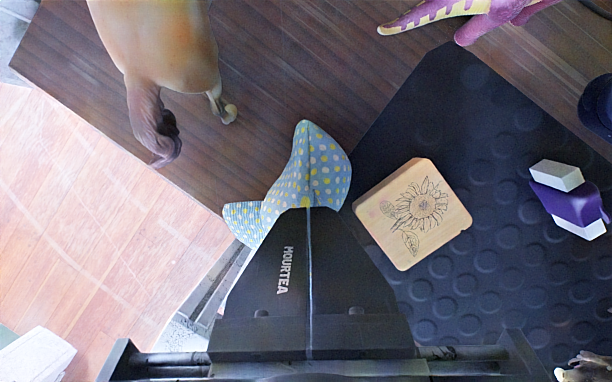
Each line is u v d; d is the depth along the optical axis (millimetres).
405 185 221
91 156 1017
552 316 258
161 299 1086
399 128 240
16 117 1008
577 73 233
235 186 258
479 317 261
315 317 107
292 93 244
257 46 240
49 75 250
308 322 124
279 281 129
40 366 1010
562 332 260
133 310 1097
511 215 247
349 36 236
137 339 1114
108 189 1032
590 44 229
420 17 194
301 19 235
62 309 1109
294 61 240
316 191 181
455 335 265
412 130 240
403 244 228
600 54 230
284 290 125
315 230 154
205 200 261
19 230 1069
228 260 485
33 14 254
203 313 342
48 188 1041
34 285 1099
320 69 240
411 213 224
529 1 180
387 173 246
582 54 231
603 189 241
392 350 97
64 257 1077
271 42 239
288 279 130
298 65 241
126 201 1036
